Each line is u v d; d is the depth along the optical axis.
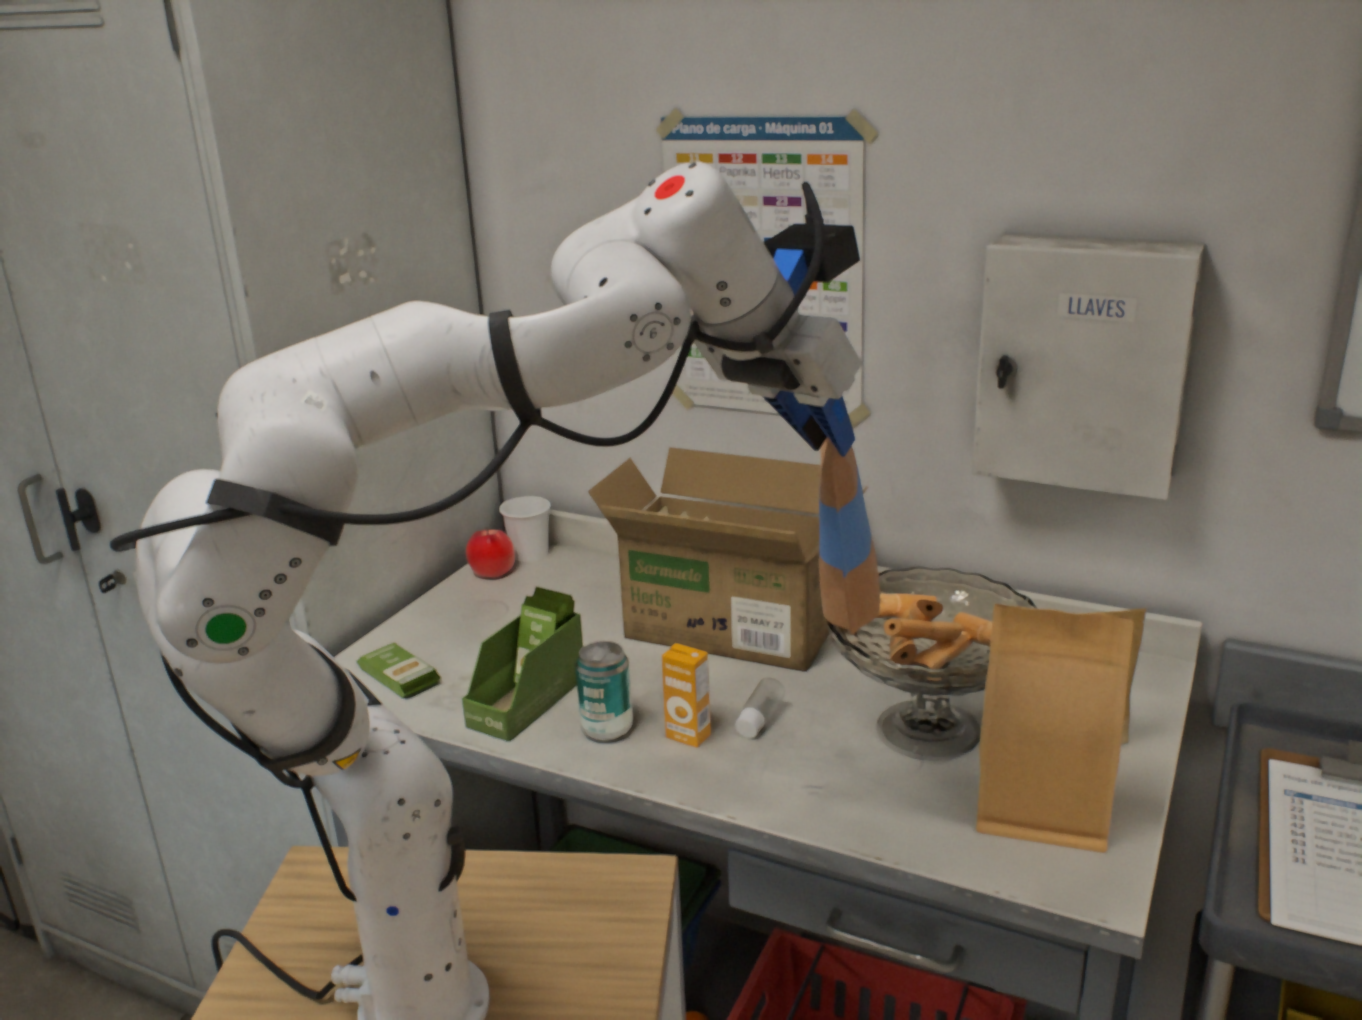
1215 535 1.557
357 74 1.602
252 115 1.453
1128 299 1.410
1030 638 1.228
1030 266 1.446
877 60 1.521
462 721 1.539
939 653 1.390
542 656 1.522
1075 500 1.623
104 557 1.818
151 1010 2.287
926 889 1.247
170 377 1.598
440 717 1.549
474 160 1.844
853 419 1.720
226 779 1.896
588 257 0.866
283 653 0.927
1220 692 1.611
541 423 0.867
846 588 1.118
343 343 0.830
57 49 1.465
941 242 1.572
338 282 1.627
